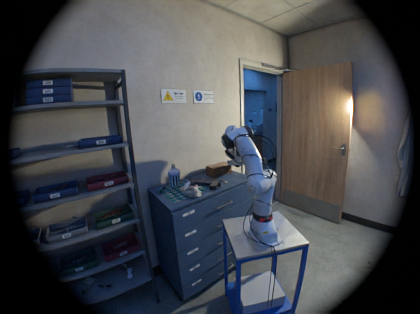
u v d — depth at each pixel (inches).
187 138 65.74
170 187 58.30
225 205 54.94
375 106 71.62
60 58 39.66
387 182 70.77
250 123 286.01
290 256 68.62
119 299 51.60
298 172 100.98
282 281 57.34
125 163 52.13
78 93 43.57
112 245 48.96
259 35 84.39
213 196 52.31
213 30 67.53
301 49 94.81
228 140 43.81
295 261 65.66
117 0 45.65
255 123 299.75
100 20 44.00
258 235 39.78
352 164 83.18
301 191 100.88
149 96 55.57
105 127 48.79
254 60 83.80
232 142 42.51
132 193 55.44
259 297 43.39
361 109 76.69
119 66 49.07
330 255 65.80
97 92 46.44
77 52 41.95
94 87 45.81
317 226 85.85
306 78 89.44
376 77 69.03
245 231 43.50
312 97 88.65
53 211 42.06
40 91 31.29
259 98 285.98
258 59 85.53
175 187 58.06
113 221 42.91
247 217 49.54
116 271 51.03
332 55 82.71
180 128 63.53
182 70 61.53
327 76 81.00
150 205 58.67
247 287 46.93
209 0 63.15
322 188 90.79
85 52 43.16
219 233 54.70
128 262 55.12
